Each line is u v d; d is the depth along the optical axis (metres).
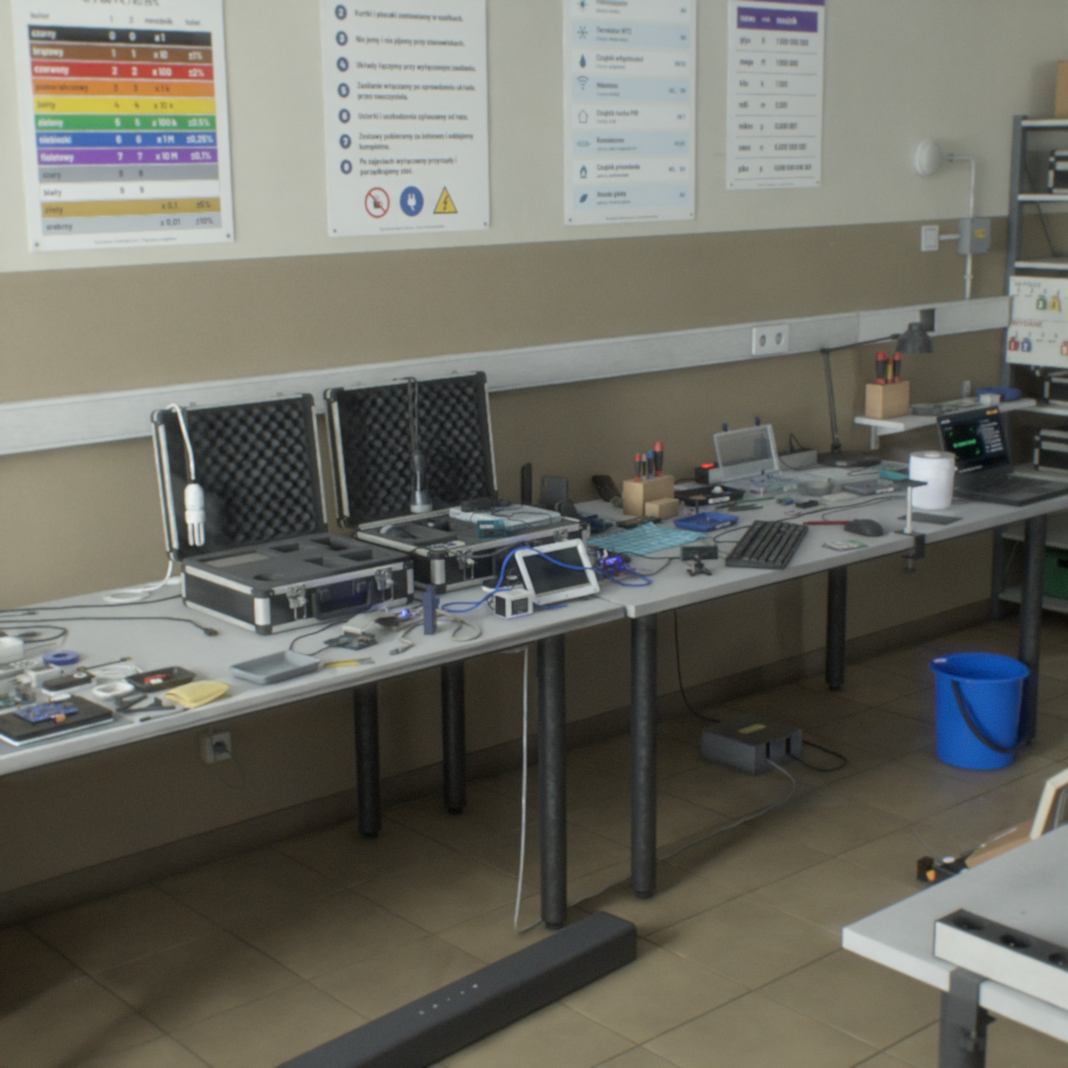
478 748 4.750
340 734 4.426
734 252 5.114
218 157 3.929
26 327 3.695
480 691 4.721
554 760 3.728
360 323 4.266
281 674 3.178
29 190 3.646
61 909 3.963
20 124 3.615
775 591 5.485
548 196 4.603
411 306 4.361
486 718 4.752
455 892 4.028
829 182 5.347
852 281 5.495
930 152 5.585
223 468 3.818
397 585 3.683
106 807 4.008
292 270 4.113
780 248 5.245
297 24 4.016
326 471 4.269
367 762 4.289
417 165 4.299
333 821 4.446
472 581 3.850
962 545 6.129
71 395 3.769
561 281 4.681
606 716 5.053
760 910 3.913
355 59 4.130
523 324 4.616
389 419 4.132
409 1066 3.218
